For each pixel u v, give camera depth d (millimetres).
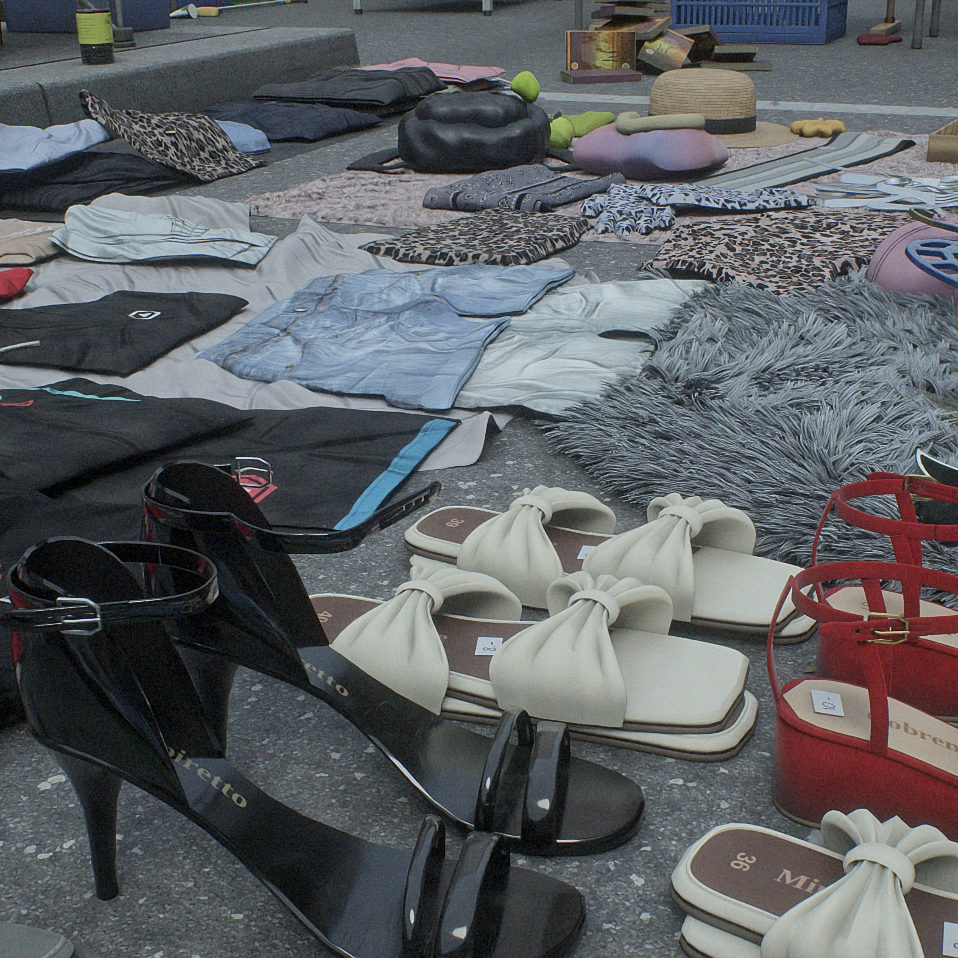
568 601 863
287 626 736
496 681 780
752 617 870
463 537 979
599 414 1192
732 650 829
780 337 1410
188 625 690
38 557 617
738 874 637
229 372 1406
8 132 2206
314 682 709
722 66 3762
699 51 3892
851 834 630
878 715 668
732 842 659
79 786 636
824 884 630
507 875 663
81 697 598
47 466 1075
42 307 1608
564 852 688
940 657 782
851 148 2528
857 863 610
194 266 1815
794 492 1024
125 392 1308
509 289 1621
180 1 6047
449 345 1406
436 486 695
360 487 1099
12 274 1695
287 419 1242
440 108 2338
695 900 627
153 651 642
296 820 647
